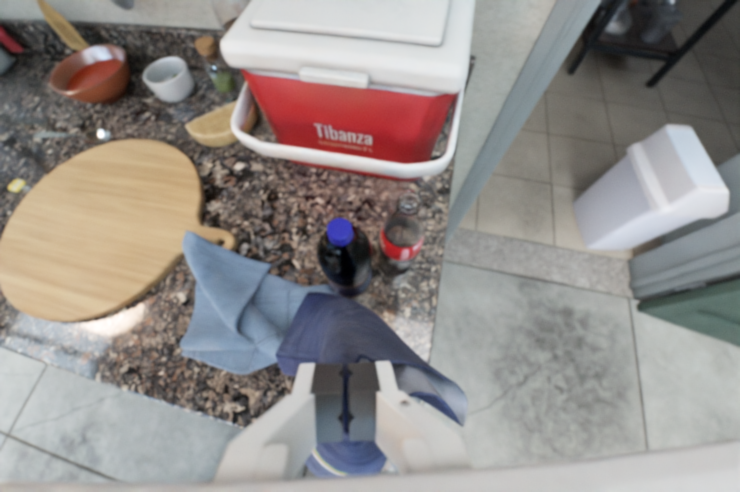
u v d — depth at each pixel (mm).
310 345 294
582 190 1487
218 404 340
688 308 1043
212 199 464
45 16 525
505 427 1058
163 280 408
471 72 490
